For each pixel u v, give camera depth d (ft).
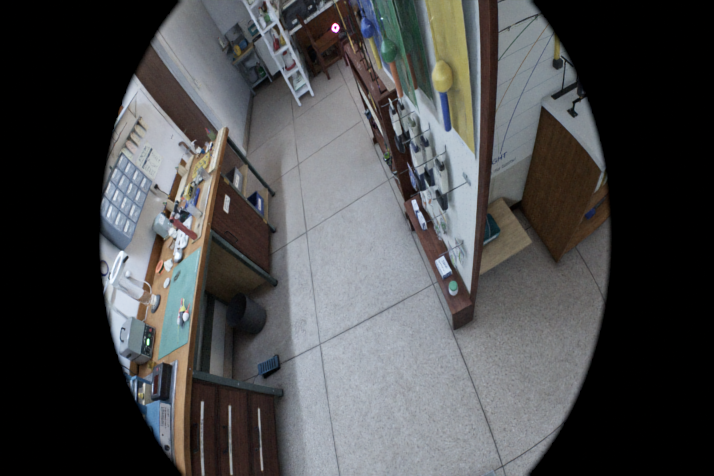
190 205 5.164
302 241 7.906
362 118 9.557
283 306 7.044
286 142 11.320
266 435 4.712
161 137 7.083
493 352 4.385
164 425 2.982
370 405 4.908
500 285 4.855
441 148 2.760
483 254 4.533
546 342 4.028
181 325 3.951
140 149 6.072
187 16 10.691
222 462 3.495
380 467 4.301
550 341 4.001
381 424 4.656
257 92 16.698
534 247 4.853
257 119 14.266
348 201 7.826
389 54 2.120
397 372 4.986
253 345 6.874
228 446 3.641
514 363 4.140
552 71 3.031
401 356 5.097
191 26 10.920
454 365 4.590
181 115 8.910
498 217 4.713
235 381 4.553
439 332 4.987
